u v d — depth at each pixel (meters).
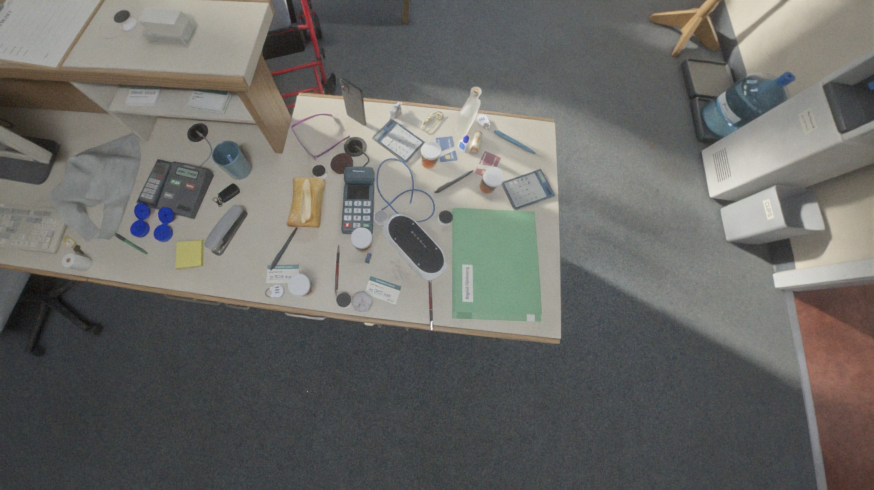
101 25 0.723
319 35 1.989
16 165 0.975
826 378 1.478
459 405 1.466
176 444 1.414
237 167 0.909
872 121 1.076
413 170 0.980
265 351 1.532
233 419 1.447
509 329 0.851
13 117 1.046
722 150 1.683
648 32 2.097
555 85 1.963
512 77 1.978
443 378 1.499
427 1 2.160
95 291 1.609
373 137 1.004
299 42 1.590
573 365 1.511
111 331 1.553
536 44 2.055
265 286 0.883
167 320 1.570
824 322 1.555
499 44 2.053
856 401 1.445
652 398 1.465
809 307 1.578
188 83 0.692
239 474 1.382
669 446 1.406
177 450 1.407
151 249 0.912
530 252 0.900
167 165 0.946
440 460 1.401
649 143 1.851
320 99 1.053
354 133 1.016
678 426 1.429
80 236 0.923
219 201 0.953
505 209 0.945
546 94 1.943
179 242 0.906
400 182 0.969
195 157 0.995
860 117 1.160
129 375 1.496
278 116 0.929
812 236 1.478
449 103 1.921
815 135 1.253
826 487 1.341
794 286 1.532
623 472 1.379
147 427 1.432
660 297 1.599
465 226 0.921
